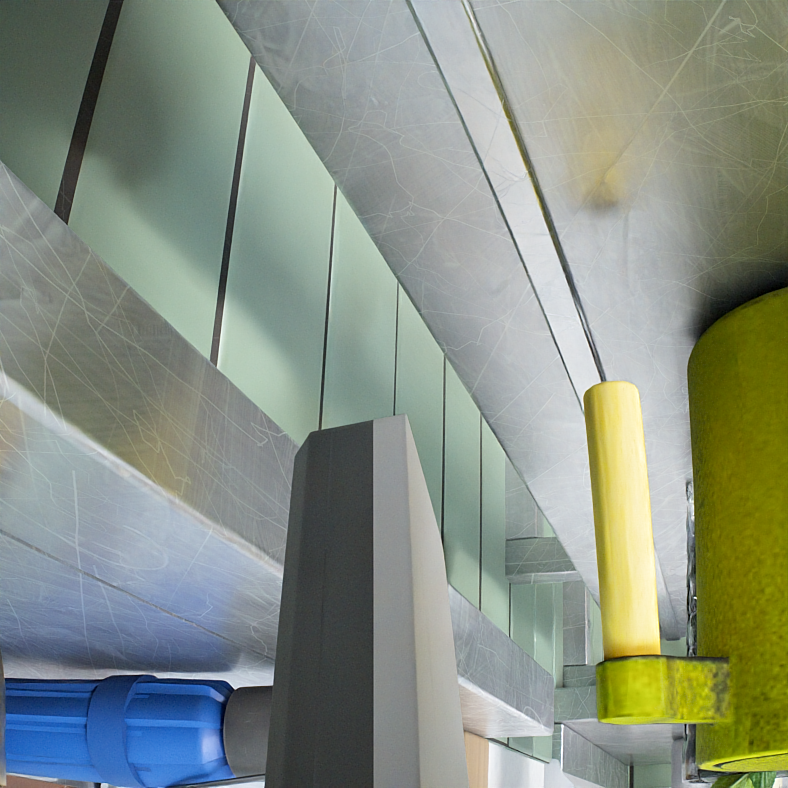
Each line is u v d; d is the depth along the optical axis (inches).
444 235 12.51
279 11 9.10
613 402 12.58
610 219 11.99
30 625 14.55
